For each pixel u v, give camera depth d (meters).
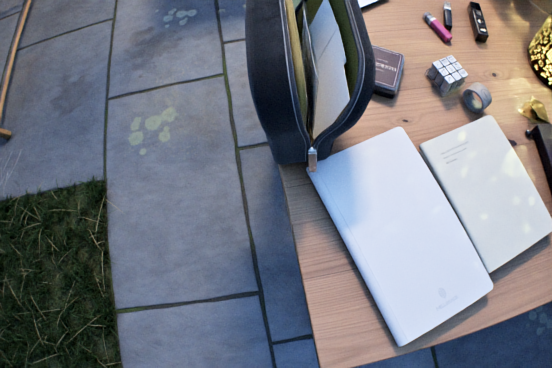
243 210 1.229
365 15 0.566
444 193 0.454
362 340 0.399
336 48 0.425
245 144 1.312
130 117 1.359
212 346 1.074
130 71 1.437
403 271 0.408
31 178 1.275
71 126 1.353
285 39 0.363
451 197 0.439
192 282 1.145
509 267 0.423
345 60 0.404
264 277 1.151
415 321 0.388
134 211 1.228
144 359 1.055
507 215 0.429
